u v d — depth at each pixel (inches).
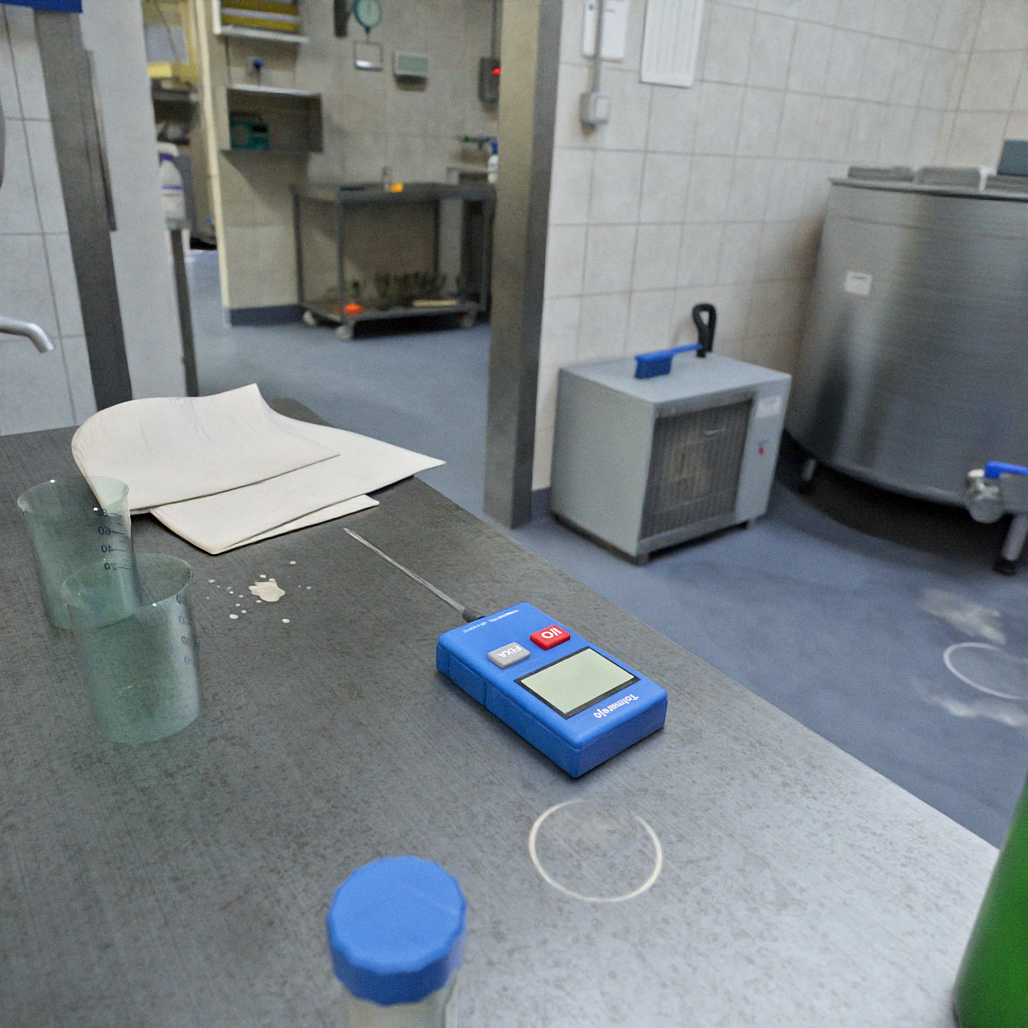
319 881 12.12
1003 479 91.73
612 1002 10.64
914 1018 10.66
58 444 27.54
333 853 12.60
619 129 92.04
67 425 69.07
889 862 13.00
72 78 60.73
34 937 11.06
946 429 92.25
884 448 97.21
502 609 19.38
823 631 85.81
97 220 64.92
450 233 224.21
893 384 94.68
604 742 14.50
